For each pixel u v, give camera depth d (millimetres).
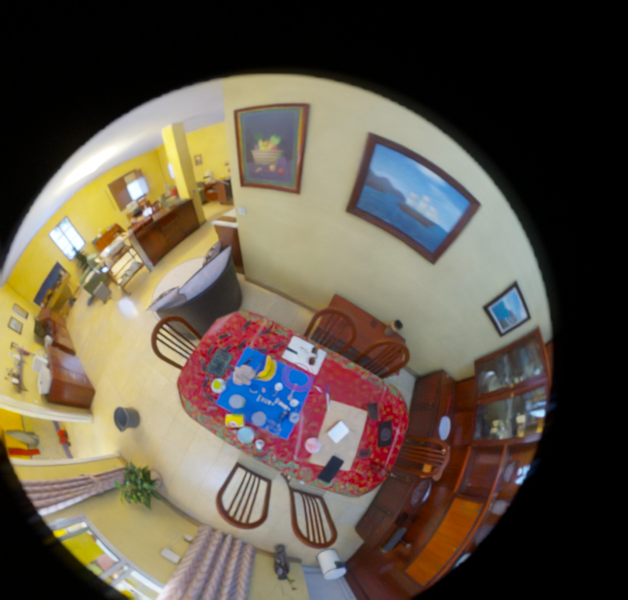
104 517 393
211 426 899
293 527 567
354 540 1025
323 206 847
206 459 1461
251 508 646
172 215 2024
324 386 997
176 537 752
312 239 1171
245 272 2084
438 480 795
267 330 1096
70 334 1967
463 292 607
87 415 1359
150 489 971
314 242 1189
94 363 1767
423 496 783
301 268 1544
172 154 1039
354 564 716
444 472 786
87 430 1380
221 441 1539
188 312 1390
